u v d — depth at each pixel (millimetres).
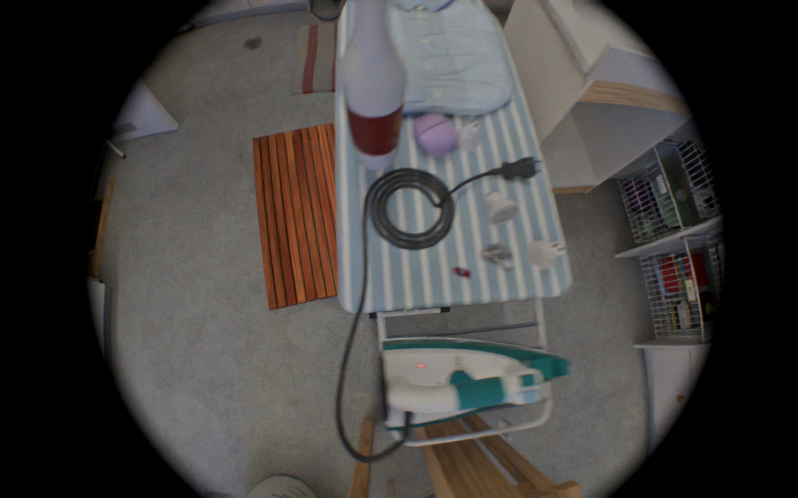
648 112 1029
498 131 505
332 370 1182
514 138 504
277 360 1172
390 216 445
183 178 1349
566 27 697
